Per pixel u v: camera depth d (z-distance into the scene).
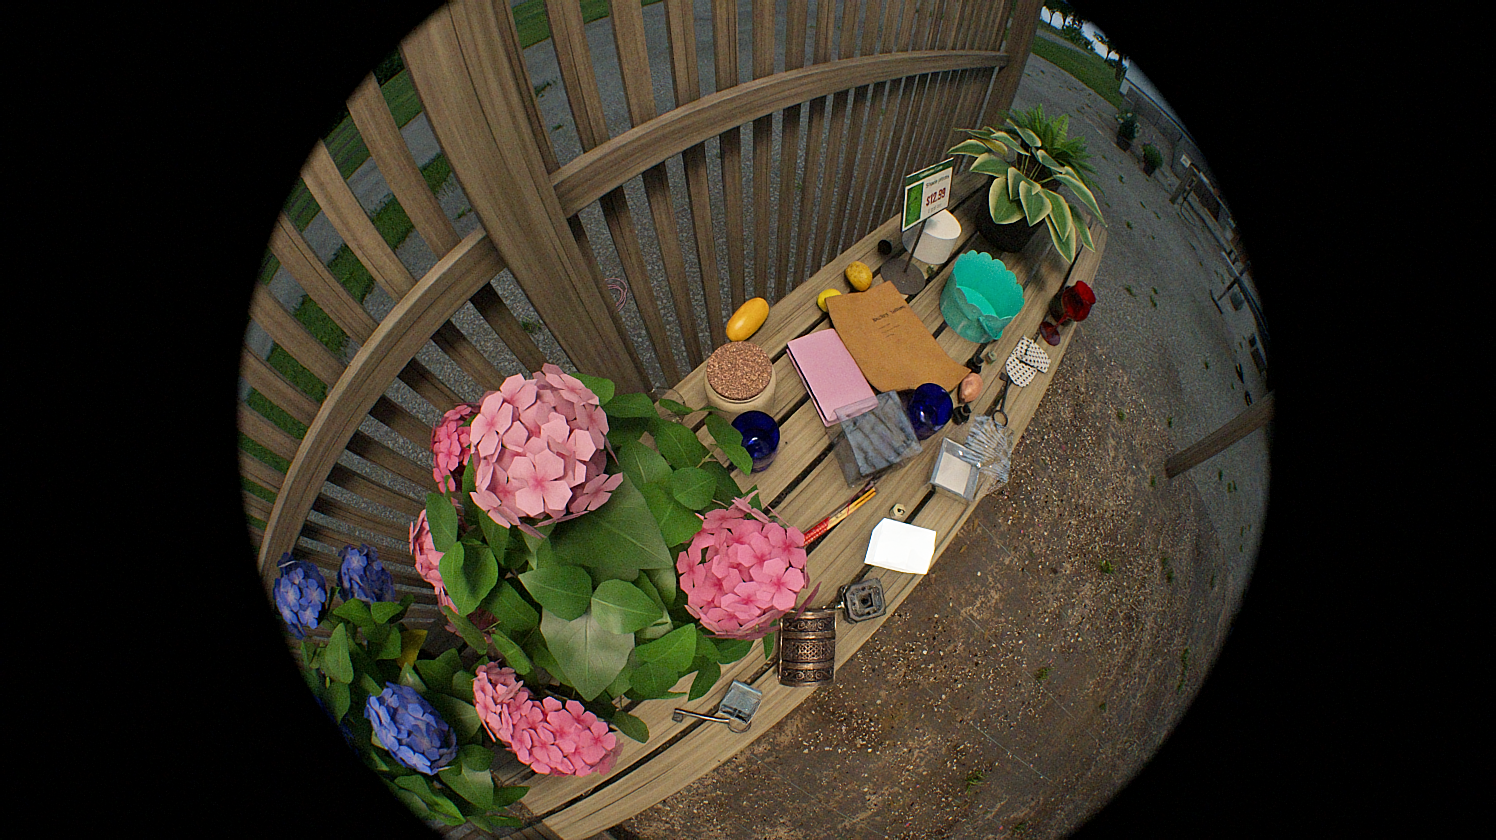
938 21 0.612
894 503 0.753
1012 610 1.331
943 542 0.723
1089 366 1.738
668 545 0.300
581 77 0.352
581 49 0.313
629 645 0.299
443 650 0.615
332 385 0.333
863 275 0.866
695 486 0.372
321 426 0.316
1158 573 1.298
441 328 0.472
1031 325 0.906
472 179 0.294
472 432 0.214
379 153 0.214
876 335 0.875
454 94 0.199
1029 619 1.309
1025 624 1.303
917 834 0.945
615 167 0.487
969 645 1.293
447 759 0.220
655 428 0.441
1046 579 1.366
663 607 0.346
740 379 0.704
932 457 0.784
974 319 0.805
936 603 1.364
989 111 1.227
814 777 1.115
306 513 0.326
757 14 0.411
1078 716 1.083
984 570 1.400
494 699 0.287
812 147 0.807
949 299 0.848
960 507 0.747
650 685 0.321
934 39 0.678
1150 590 1.272
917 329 0.884
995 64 0.899
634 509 0.299
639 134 0.470
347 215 0.227
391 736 0.172
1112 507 1.459
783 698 0.625
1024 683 1.202
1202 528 1.346
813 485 0.766
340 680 0.192
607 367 0.729
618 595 0.293
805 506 0.753
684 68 0.443
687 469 0.375
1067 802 0.844
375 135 0.191
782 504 0.754
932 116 1.035
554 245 0.453
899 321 0.891
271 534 0.245
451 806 0.215
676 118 0.487
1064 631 1.269
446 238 0.385
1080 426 1.613
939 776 1.073
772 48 0.497
